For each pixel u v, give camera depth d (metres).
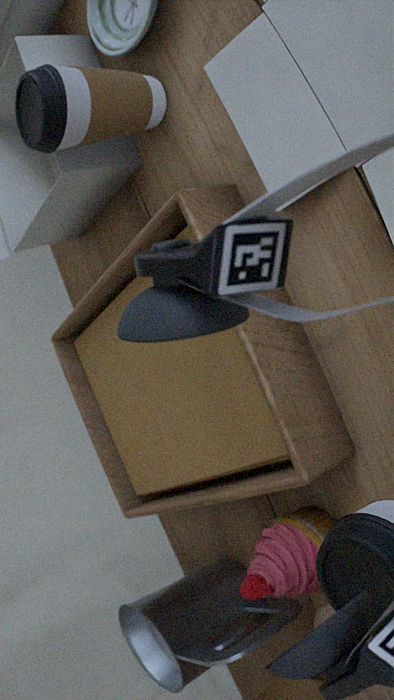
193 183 0.423
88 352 0.560
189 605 0.467
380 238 0.311
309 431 0.353
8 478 0.646
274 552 0.381
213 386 0.416
